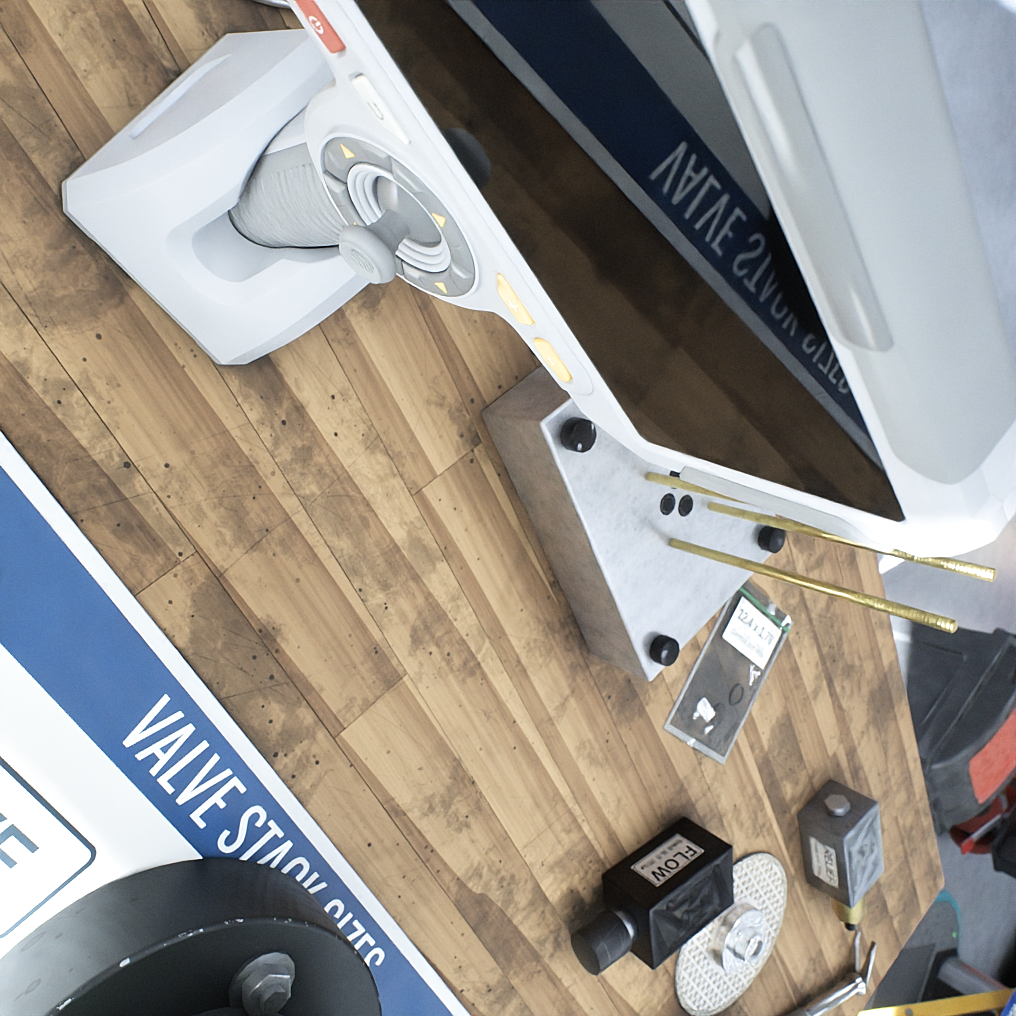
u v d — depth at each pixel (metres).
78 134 0.278
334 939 0.346
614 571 0.408
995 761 1.872
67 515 0.298
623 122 0.121
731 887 0.540
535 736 0.463
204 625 0.337
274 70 0.239
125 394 0.303
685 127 0.113
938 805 1.865
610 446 0.389
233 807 0.359
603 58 0.114
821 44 0.092
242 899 0.332
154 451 0.313
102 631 0.312
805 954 0.709
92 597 0.308
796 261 0.119
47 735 0.308
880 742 0.713
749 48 0.093
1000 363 0.127
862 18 0.093
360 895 0.410
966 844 2.787
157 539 0.320
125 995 0.296
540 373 0.403
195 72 0.282
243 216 0.270
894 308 0.113
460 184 0.169
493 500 0.412
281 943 0.331
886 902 0.786
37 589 0.296
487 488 0.408
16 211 0.272
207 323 0.295
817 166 0.100
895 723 0.722
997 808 2.882
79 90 0.276
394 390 0.367
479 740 0.439
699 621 0.456
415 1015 0.448
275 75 0.239
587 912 0.521
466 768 0.437
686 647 0.527
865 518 0.161
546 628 0.451
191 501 0.324
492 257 0.181
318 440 0.351
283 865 0.380
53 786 0.313
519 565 0.431
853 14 0.092
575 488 0.381
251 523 0.341
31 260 0.277
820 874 0.662
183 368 0.313
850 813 0.640
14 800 0.306
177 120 0.253
